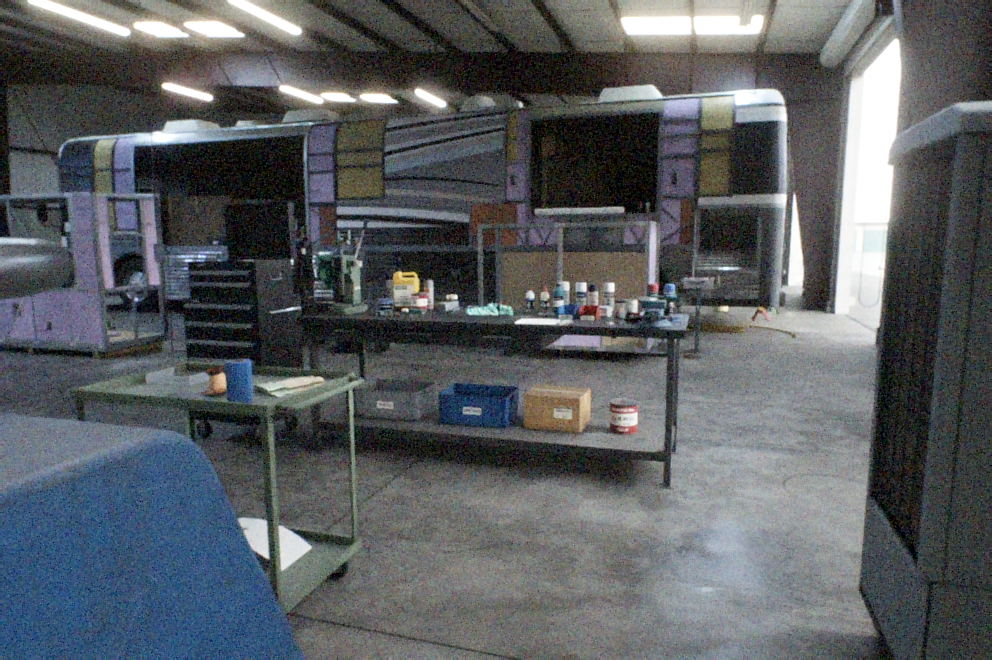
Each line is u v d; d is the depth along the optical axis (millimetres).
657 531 3132
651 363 7357
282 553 2601
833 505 3423
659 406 5467
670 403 3606
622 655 2201
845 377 6553
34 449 351
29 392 6131
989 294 1567
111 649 355
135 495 366
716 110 9284
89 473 338
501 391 4466
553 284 10159
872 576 2167
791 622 2384
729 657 2187
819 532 3110
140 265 12771
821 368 7013
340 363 7479
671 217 9577
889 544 1990
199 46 16211
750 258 9328
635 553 2915
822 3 9998
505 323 3807
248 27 14230
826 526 3174
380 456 4247
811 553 2904
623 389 6094
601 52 13139
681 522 3230
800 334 9492
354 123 11160
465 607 2495
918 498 1854
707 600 2532
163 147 14026
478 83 14094
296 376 2701
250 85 15710
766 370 6926
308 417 5198
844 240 11792
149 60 16616
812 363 7295
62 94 21074
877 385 2203
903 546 1889
